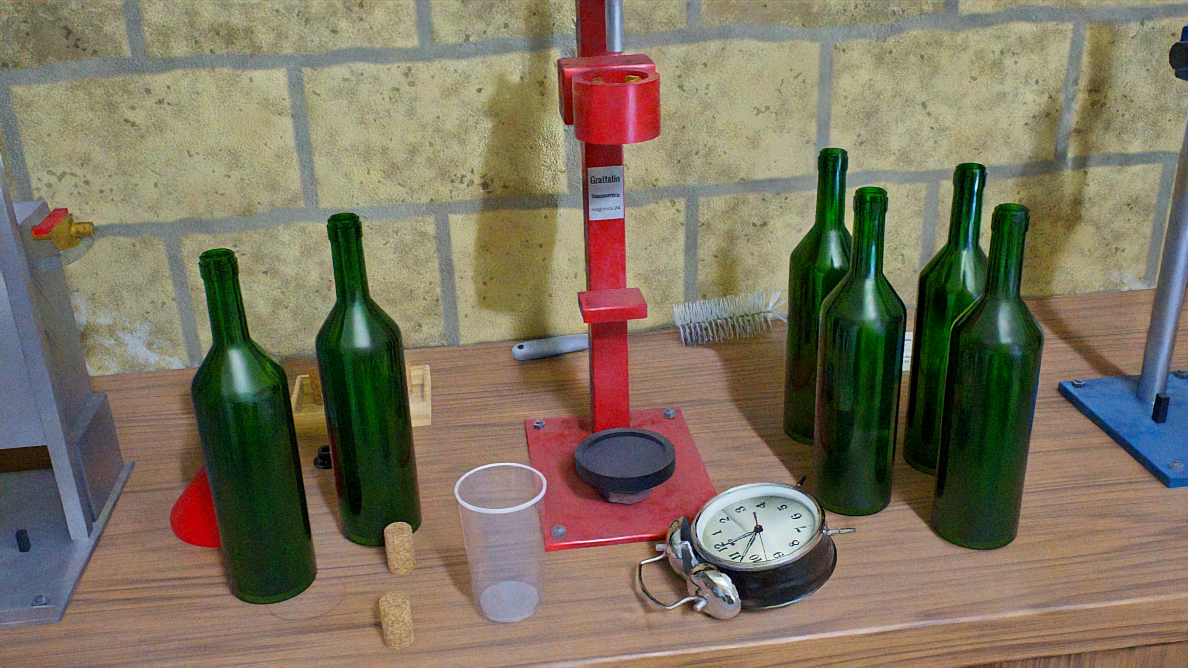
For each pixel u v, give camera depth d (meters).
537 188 1.368
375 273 1.385
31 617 0.939
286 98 1.289
